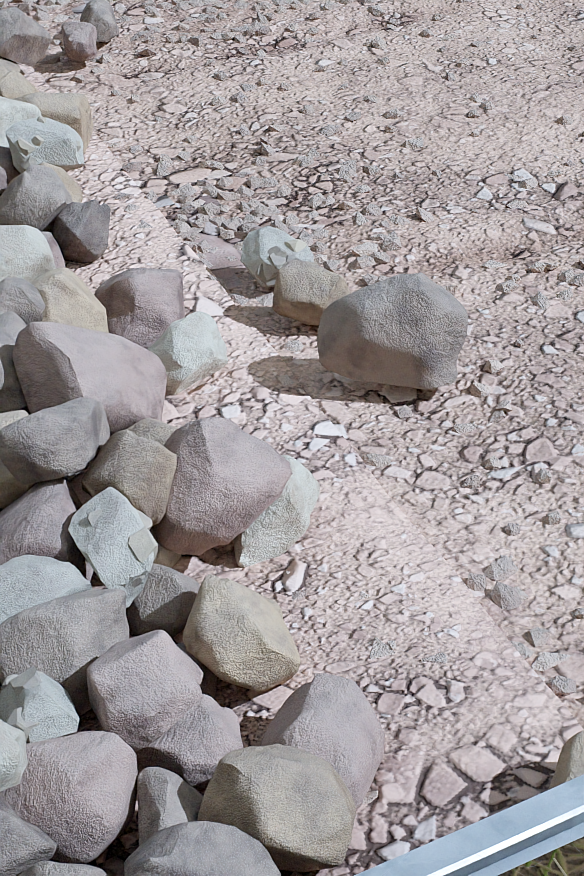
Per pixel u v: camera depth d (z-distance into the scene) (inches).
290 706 23.00
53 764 21.40
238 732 22.84
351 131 40.38
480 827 17.92
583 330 32.14
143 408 28.32
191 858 19.86
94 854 21.47
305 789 20.98
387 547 26.78
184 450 25.86
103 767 21.54
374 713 22.87
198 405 30.60
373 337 29.73
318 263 34.97
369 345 29.83
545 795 18.30
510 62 43.50
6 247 32.50
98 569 24.64
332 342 30.24
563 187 37.36
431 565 26.28
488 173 38.11
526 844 17.91
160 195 38.11
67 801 21.24
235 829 20.48
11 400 28.61
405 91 42.21
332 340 30.23
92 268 35.23
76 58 44.29
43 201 35.02
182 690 22.26
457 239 35.43
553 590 25.93
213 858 19.98
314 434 29.58
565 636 25.02
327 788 21.08
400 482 28.47
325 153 39.14
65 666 23.31
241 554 26.58
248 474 25.74
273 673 23.50
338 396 30.78
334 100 41.89
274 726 22.94
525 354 31.49
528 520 27.43
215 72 43.29
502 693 23.82
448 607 25.41
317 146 39.57
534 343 31.83
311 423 29.89
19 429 25.69
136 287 31.80
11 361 28.67
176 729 22.56
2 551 25.41
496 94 41.78
